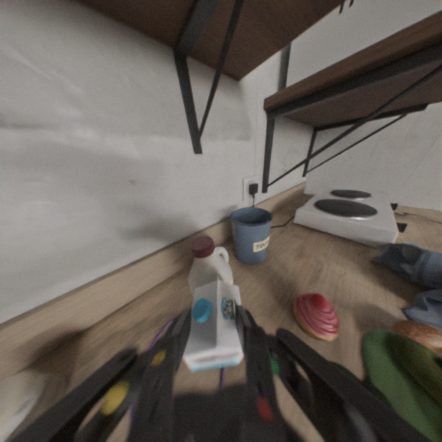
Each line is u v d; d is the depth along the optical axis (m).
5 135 0.122
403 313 0.203
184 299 0.252
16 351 0.167
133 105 0.174
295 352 0.061
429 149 0.494
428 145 0.492
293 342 0.067
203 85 0.226
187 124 0.230
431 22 0.155
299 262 0.316
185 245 0.305
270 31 0.166
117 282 0.225
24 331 0.166
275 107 0.339
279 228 0.474
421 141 0.500
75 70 0.135
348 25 0.229
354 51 0.235
